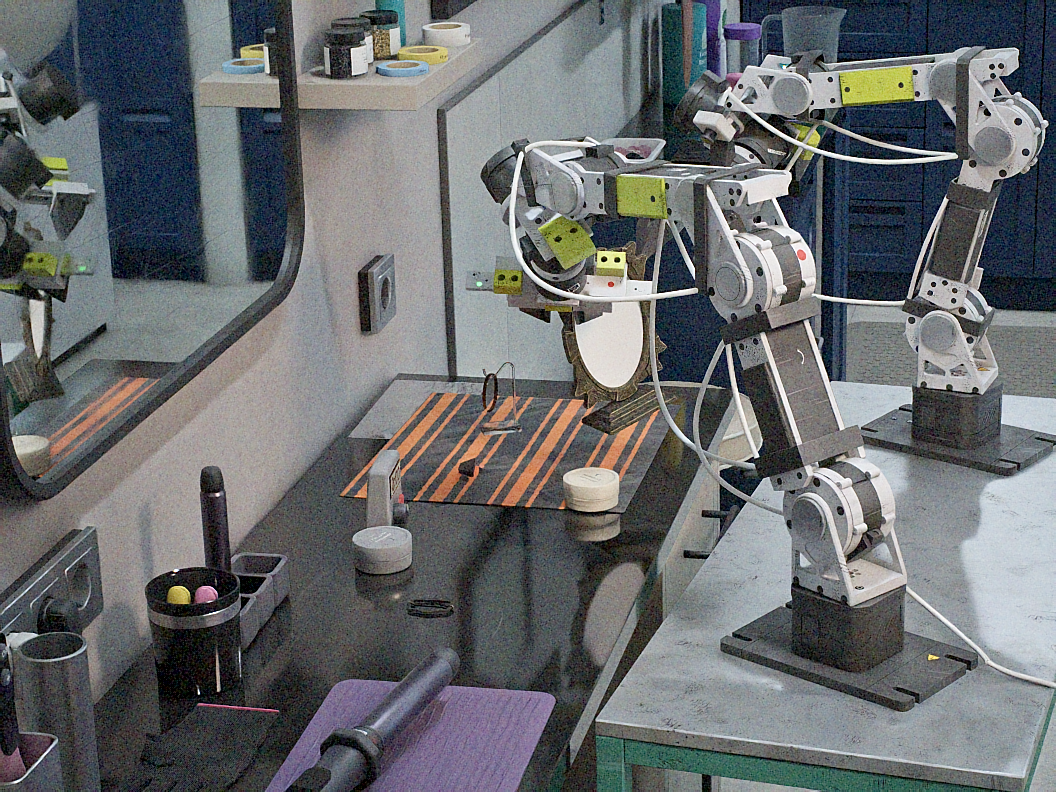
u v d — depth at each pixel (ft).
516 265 8.015
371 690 6.938
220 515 7.146
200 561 7.847
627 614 7.424
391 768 6.460
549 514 8.262
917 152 8.456
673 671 7.017
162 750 6.576
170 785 6.415
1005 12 18.397
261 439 8.376
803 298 6.949
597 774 6.790
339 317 9.188
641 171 7.284
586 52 13.270
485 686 6.959
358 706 6.839
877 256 19.274
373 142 9.513
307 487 8.594
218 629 6.899
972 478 8.468
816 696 6.828
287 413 8.638
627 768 6.793
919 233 19.124
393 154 9.795
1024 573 7.635
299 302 8.710
